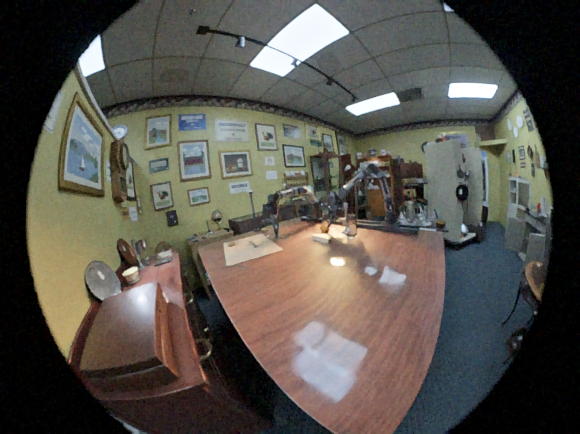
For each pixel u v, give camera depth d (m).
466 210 1.831
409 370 0.144
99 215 0.428
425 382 0.347
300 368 0.225
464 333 0.473
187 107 1.591
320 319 0.359
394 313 0.307
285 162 2.849
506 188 1.113
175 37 0.481
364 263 0.595
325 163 3.043
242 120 2.209
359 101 2.504
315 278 0.560
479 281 0.809
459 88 0.920
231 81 1.586
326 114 3.224
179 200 1.746
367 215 4.250
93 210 0.366
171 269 0.683
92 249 0.315
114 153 0.576
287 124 2.825
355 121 3.665
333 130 3.896
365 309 0.356
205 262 0.817
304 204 2.671
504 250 0.816
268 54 1.176
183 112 1.572
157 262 0.737
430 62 0.779
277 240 1.067
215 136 1.966
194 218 1.904
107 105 0.680
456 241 1.576
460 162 1.302
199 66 1.069
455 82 0.855
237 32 0.734
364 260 0.619
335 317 0.355
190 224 1.871
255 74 1.551
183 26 0.395
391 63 1.153
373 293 0.410
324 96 2.370
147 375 0.106
